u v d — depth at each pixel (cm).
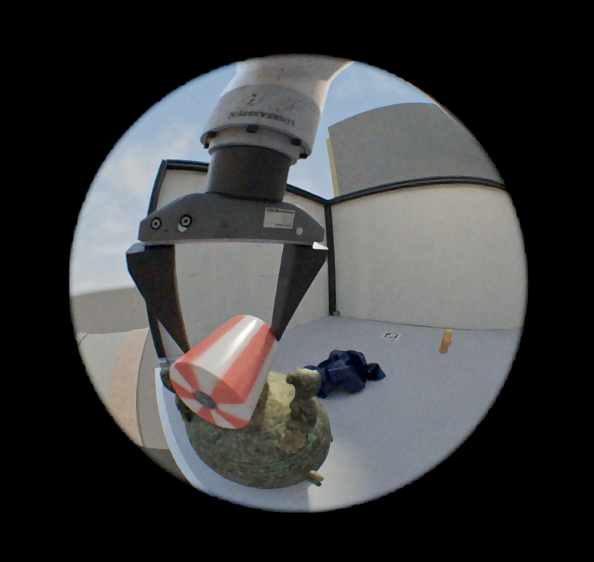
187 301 63.3
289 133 6.4
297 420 12.6
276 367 59.3
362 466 15.0
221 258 74.8
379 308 106.2
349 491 8.3
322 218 125.8
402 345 65.8
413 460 10.6
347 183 120.5
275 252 96.5
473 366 29.9
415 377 40.6
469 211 52.6
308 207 114.7
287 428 11.5
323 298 128.2
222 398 8.4
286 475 7.8
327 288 130.7
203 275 68.9
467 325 60.3
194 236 8.2
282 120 5.6
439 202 67.6
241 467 7.3
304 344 80.3
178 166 49.9
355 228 113.8
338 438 24.8
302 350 73.7
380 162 95.6
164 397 31.1
